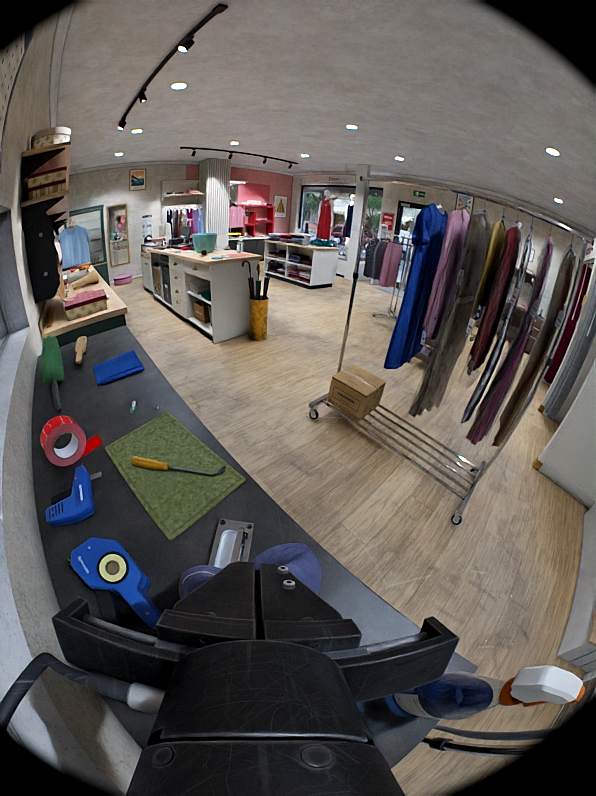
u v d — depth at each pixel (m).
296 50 0.914
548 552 0.988
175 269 3.147
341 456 1.777
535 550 1.035
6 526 0.240
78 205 3.959
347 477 1.634
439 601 0.940
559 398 1.873
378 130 2.471
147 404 0.698
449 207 4.314
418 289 1.198
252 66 1.179
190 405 2.109
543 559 0.961
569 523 1.108
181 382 2.356
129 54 0.648
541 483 1.481
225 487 0.508
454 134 1.810
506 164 1.913
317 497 1.508
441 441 1.915
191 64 1.034
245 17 0.489
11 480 0.330
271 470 1.655
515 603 0.798
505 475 1.596
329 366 2.735
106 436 0.586
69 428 0.475
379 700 0.189
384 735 0.132
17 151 0.443
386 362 1.407
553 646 0.439
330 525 1.358
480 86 0.702
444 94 1.067
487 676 0.501
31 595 0.199
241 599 0.101
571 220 2.261
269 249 5.707
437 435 1.971
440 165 3.191
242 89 1.642
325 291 5.154
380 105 1.706
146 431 0.611
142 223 5.044
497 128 1.199
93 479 0.480
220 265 2.559
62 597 0.265
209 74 1.261
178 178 5.120
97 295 1.286
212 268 2.519
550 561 0.929
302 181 6.873
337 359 2.868
